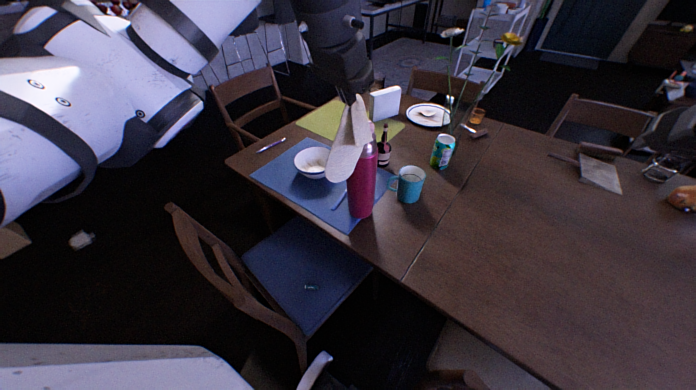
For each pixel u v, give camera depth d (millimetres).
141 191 1914
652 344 510
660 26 3197
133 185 1963
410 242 689
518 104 2818
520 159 938
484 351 748
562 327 534
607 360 492
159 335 1209
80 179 214
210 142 2370
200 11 244
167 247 1559
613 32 3562
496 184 846
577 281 605
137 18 242
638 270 622
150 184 1968
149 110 252
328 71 387
